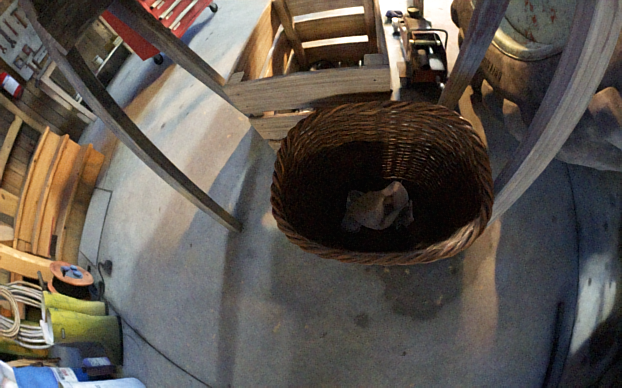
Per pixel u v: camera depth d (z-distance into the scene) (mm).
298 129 385
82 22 168
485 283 416
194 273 643
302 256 587
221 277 616
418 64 647
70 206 882
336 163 533
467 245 238
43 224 750
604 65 65
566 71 103
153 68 1517
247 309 554
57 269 537
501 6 216
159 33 344
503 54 411
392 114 373
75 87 214
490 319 367
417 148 443
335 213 605
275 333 506
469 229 256
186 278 642
